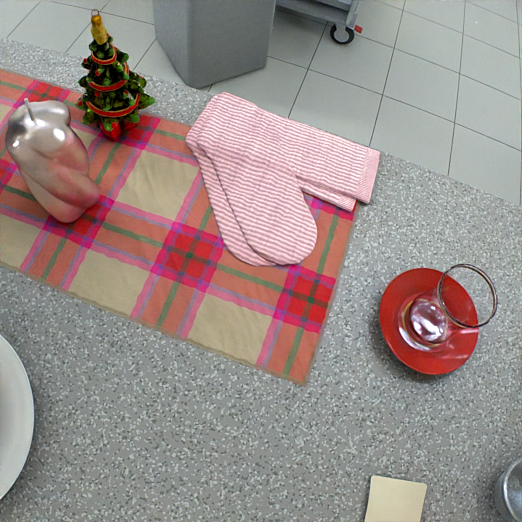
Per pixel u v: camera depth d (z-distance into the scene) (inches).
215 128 20.58
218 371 17.02
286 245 18.96
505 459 16.45
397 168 21.60
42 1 74.84
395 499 15.37
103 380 16.44
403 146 67.83
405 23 80.65
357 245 19.70
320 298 18.54
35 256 18.07
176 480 15.27
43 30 71.62
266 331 17.78
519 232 20.90
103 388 16.32
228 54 64.27
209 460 15.67
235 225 19.30
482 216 21.02
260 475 15.62
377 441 16.45
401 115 70.42
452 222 20.69
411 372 17.65
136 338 17.21
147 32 72.91
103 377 16.48
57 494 14.58
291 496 15.40
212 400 16.56
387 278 19.21
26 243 18.25
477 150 69.33
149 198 19.63
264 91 69.49
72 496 14.62
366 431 16.57
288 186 20.14
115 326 17.31
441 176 21.71
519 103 75.40
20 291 17.44
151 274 18.27
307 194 20.45
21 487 14.50
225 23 58.51
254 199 19.69
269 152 20.36
